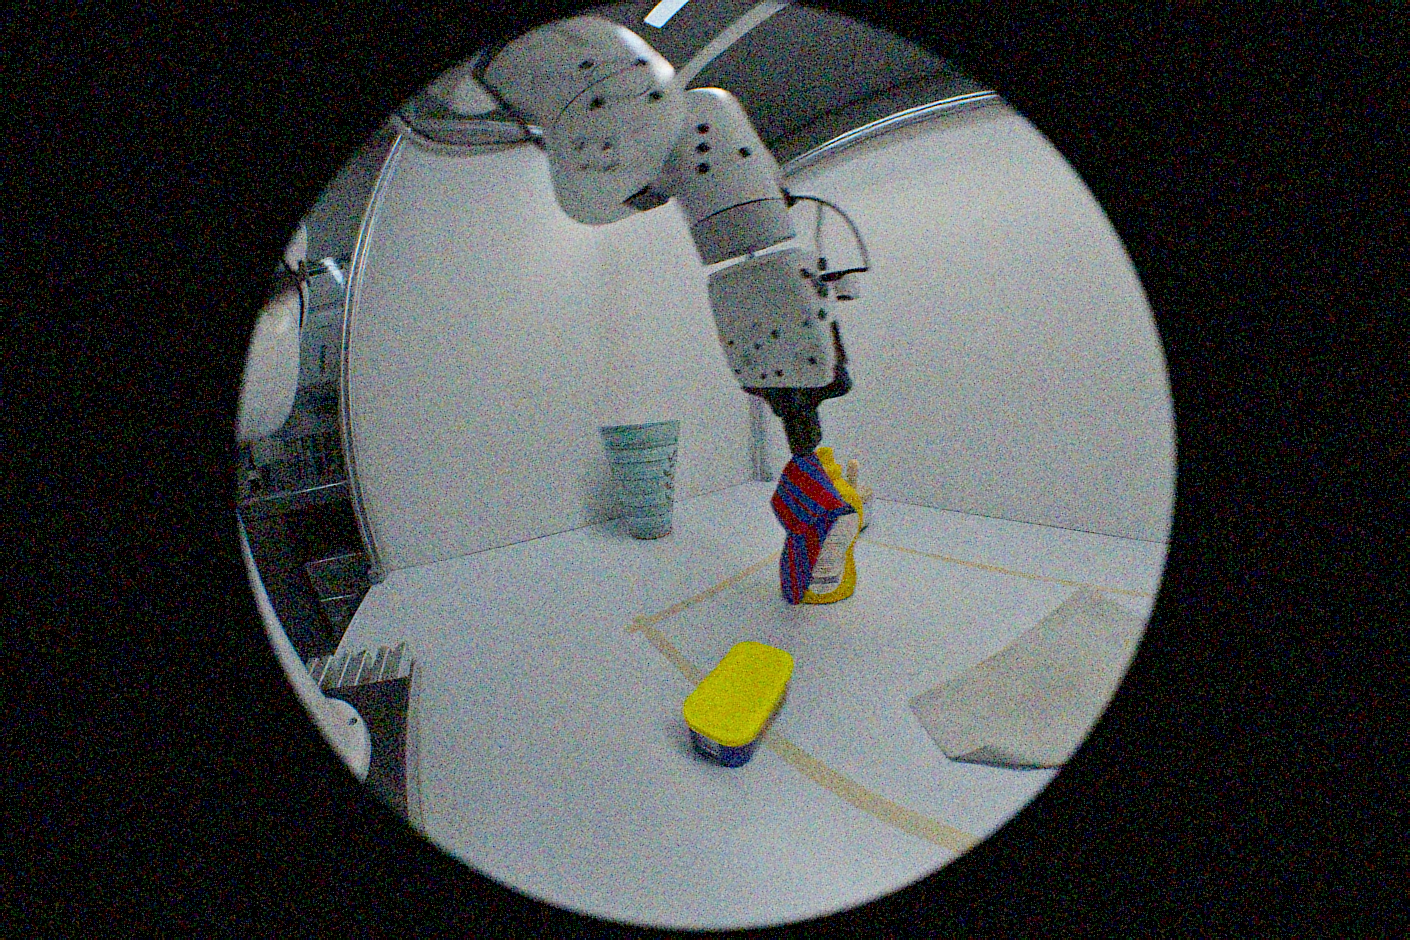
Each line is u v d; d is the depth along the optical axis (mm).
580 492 641
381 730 78
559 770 131
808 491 263
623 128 77
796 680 222
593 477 659
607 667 249
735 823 99
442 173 305
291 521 276
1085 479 291
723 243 164
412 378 390
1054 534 327
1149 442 155
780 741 162
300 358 400
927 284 495
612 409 672
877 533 504
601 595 381
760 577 412
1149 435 154
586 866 61
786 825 93
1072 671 100
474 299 443
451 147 288
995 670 156
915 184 420
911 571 362
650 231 665
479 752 125
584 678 232
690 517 684
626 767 143
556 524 610
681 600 369
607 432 508
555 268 537
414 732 111
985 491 480
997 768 73
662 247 696
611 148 86
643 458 515
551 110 62
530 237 485
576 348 600
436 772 90
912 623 261
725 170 133
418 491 417
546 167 454
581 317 596
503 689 199
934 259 463
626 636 298
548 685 216
